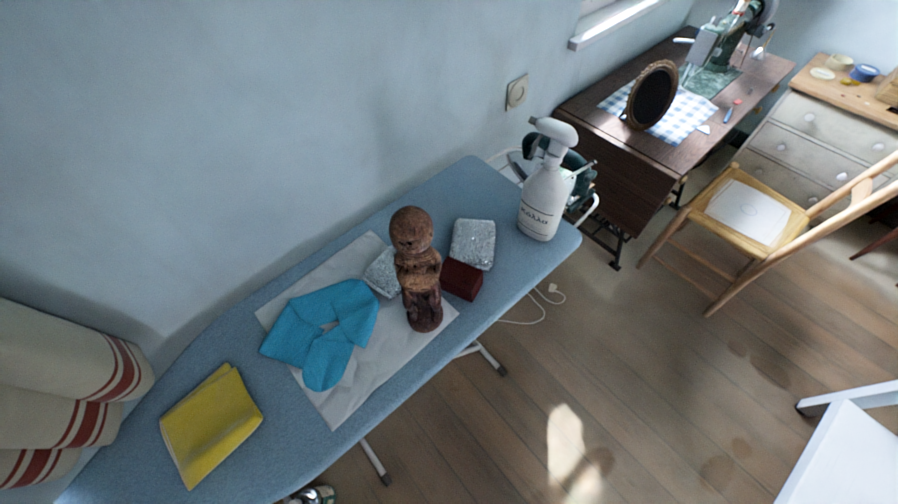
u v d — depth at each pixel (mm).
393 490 1173
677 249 1661
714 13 1550
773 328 1416
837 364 1317
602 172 1101
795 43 1561
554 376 1361
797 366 1324
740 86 1134
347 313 618
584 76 1116
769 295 1500
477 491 1160
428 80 699
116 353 516
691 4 1315
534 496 1143
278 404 544
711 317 1459
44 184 394
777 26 1575
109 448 515
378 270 648
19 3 299
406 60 634
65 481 707
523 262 670
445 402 1328
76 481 490
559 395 1320
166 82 416
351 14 515
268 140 555
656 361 1370
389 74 629
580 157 677
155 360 676
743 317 1451
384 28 565
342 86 582
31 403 413
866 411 1216
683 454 1184
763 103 1804
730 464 1157
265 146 558
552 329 1470
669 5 1195
